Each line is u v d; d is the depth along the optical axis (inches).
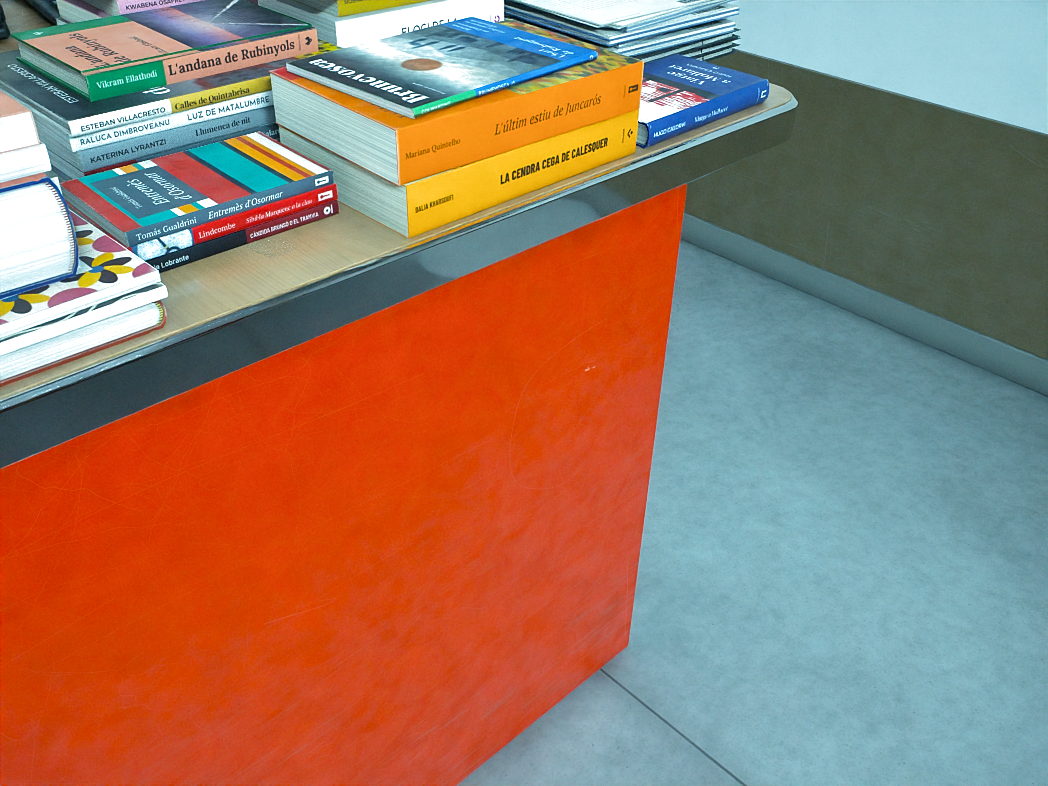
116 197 27.13
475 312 32.67
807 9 77.74
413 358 31.50
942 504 64.35
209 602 29.80
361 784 40.50
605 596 49.09
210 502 28.10
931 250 77.49
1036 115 68.42
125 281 23.12
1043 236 70.80
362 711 38.22
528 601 43.75
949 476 66.76
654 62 40.56
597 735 49.16
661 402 73.06
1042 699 51.68
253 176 28.59
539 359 36.38
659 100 36.59
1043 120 68.21
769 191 86.43
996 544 61.35
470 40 33.02
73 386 22.61
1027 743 49.42
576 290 36.14
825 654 53.79
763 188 86.77
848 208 81.40
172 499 27.08
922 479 66.42
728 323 82.81
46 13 45.07
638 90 33.07
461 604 39.93
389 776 41.82
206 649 30.59
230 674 31.88
